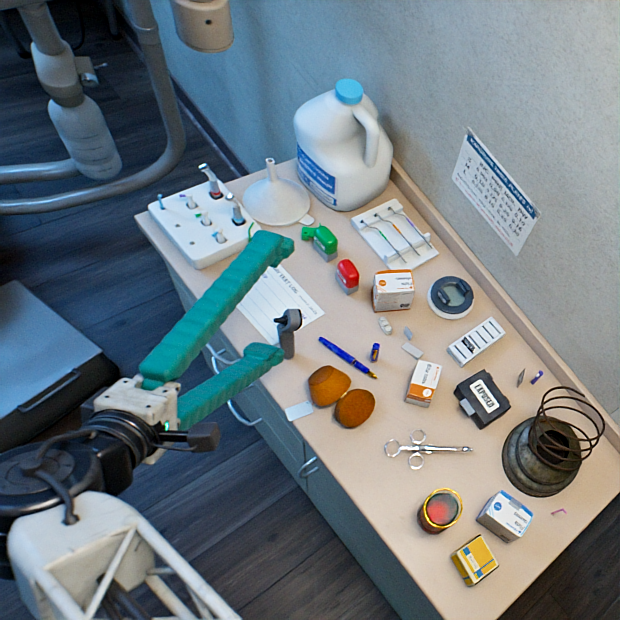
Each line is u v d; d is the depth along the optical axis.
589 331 1.103
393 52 1.077
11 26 1.858
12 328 1.478
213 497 1.635
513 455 1.099
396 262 1.211
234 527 1.624
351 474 1.015
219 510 1.627
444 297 1.180
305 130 1.072
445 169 1.158
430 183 1.224
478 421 1.116
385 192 1.282
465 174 1.115
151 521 1.559
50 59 1.284
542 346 1.216
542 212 1.017
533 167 0.972
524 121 0.930
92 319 1.707
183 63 1.896
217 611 0.465
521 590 1.040
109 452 0.575
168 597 0.527
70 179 1.848
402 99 1.136
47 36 1.252
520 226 1.079
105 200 1.861
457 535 1.038
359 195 1.196
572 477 1.127
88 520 0.499
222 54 1.636
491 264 1.222
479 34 0.900
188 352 0.683
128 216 1.867
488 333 1.213
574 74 0.812
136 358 1.707
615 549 2.011
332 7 1.139
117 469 0.588
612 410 1.189
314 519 1.705
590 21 0.750
